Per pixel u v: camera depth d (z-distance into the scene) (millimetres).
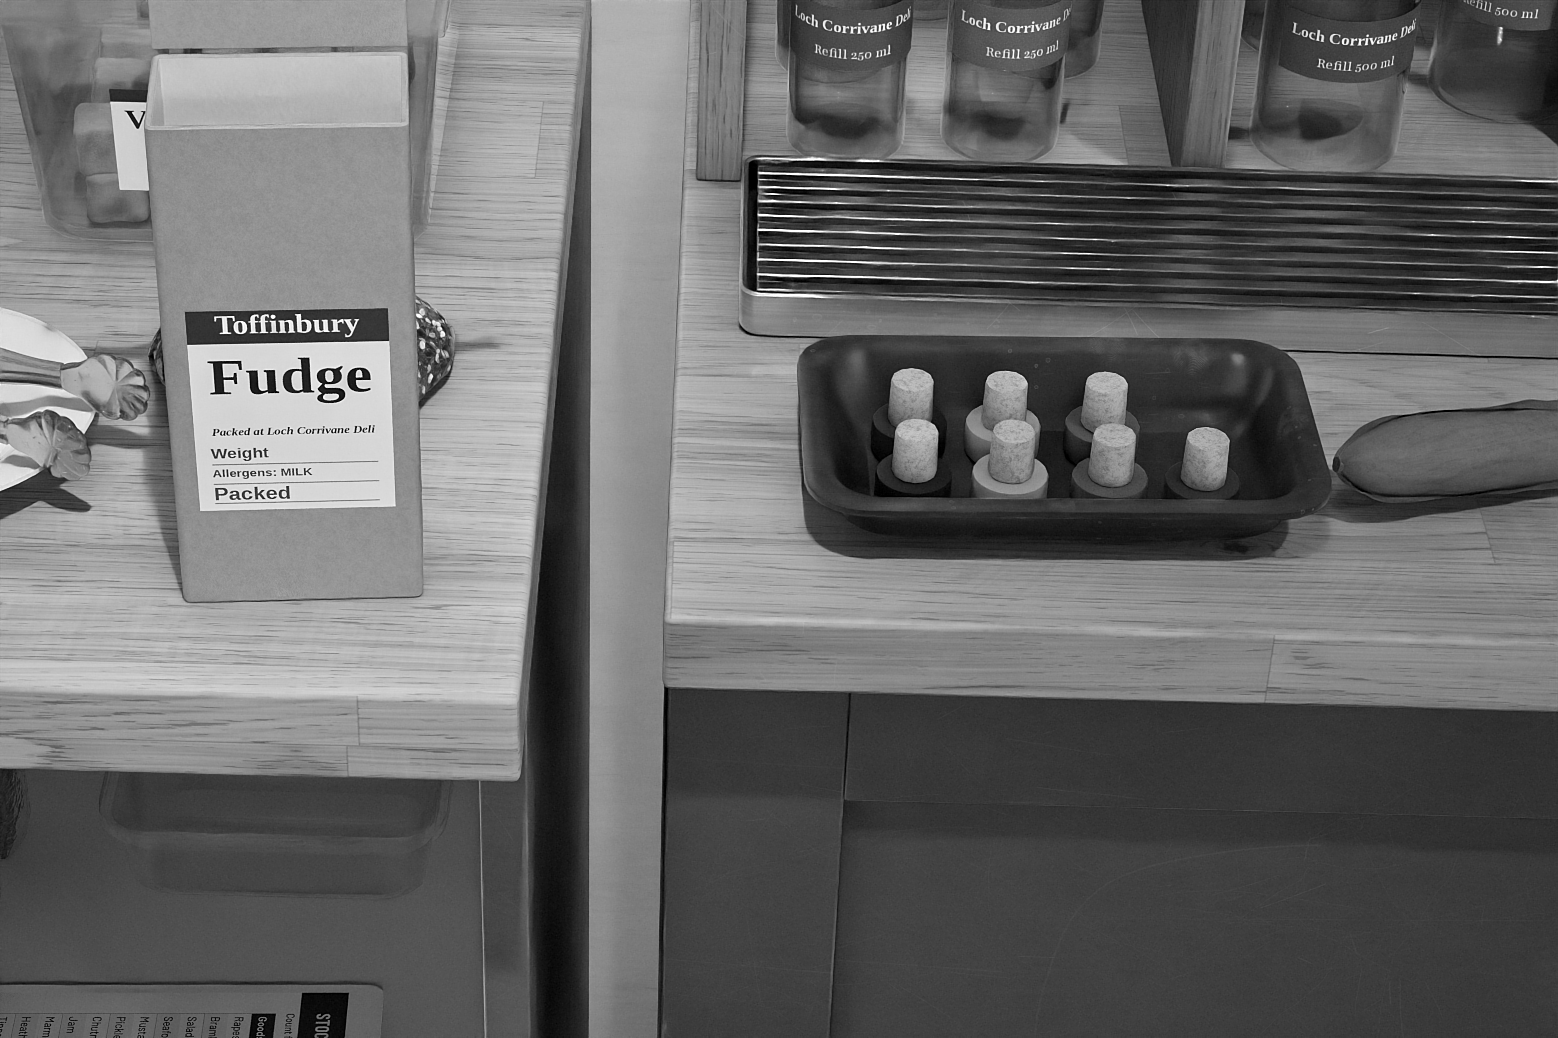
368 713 1236
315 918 1765
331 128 1159
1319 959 1419
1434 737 1340
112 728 1240
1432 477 1320
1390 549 1324
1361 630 1282
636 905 2097
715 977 1414
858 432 1367
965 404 1378
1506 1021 1440
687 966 1411
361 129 1160
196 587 1266
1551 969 1422
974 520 1302
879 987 1428
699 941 1402
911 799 1358
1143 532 1310
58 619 1261
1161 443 1372
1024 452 1313
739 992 1419
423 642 1257
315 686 1234
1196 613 1287
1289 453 1330
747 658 1285
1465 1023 1440
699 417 1381
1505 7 1562
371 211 1179
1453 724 1336
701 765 1348
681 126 1780
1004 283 1435
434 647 1255
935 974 1424
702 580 1293
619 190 1802
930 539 1319
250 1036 1690
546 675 1441
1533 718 1334
